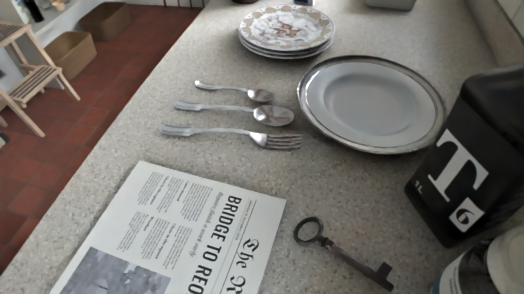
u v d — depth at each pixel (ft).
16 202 4.617
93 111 5.993
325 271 0.971
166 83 1.645
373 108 1.430
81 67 6.955
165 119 1.460
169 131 1.389
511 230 0.651
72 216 1.125
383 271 0.924
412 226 1.060
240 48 1.848
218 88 1.567
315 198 1.153
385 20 2.054
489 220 0.871
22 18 5.271
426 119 1.301
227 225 1.060
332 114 1.399
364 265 0.937
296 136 1.327
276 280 0.958
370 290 0.925
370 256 0.997
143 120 1.461
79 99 6.251
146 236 1.037
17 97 5.026
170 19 8.463
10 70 6.206
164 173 1.214
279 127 1.401
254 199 1.126
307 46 1.645
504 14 1.702
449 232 0.950
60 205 1.158
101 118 5.847
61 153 5.280
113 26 7.744
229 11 2.189
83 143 5.424
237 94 1.562
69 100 6.260
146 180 1.193
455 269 0.759
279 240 1.048
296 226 1.064
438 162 0.929
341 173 1.224
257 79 1.639
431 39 1.884
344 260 0.968
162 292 0.913
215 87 1.572
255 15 1.923
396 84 1.485
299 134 1.328
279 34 1.803
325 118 1.322
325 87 1.474
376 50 1.804
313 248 1.025
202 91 1.588
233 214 1.087
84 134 5.575
